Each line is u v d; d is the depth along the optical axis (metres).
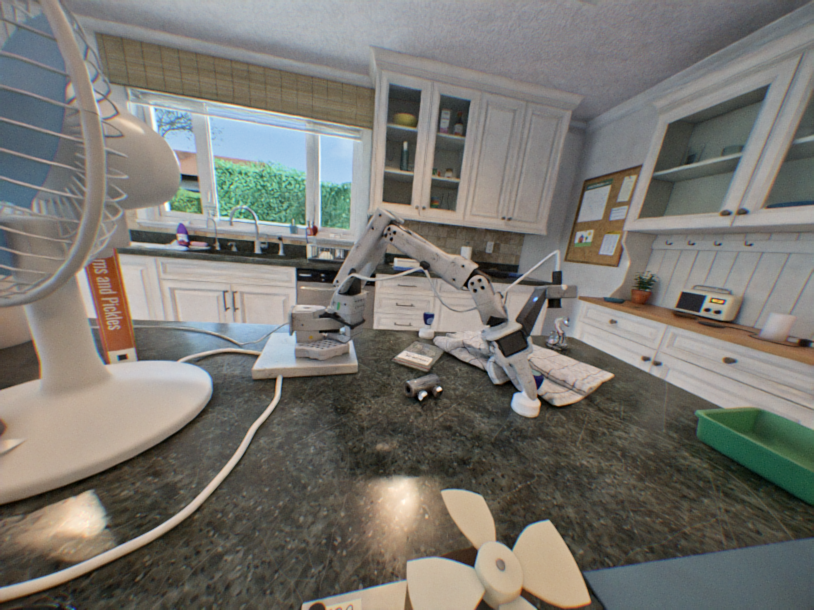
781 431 0.332
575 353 0.595
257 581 0.156
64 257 0.227
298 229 2.478
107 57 1.830
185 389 0.297
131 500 0.194
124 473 0.214
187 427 0.268
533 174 2.265
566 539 0.197
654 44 1.548
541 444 0.295
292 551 0.173
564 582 0.130
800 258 1.249
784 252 1.289
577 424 0.337
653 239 1.879
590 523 0.211
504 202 2.297
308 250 2.336
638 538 0.203
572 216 2.677
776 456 0.263
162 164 0.266
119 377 0.278
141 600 0.144
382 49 1.797
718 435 0.309
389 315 2.141
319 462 0.243
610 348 1.731
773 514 0.236
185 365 0.352
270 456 0.244
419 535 0.190
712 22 1.377
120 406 0.249
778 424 0.335
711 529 0.216
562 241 2.797
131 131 0.238
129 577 0.153
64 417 0.226
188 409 0.273
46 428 0.216
